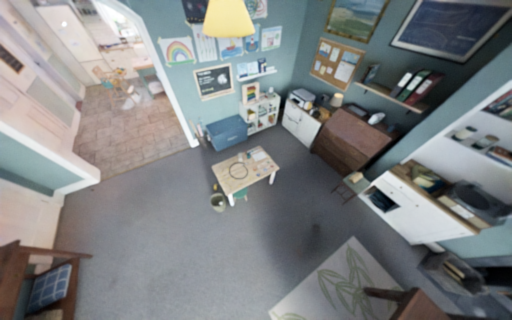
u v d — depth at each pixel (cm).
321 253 207.3
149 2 163.4
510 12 119.4
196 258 202.0
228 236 219.3
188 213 239.6
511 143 141.9
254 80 299.7
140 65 383.7
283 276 191.0
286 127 363.5
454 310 173.3
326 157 290.3
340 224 231.7
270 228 226.9
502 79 119.3
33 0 367.4
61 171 232.3
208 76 247.7
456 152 173.9
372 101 226.2
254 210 243.9
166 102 443.2
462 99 139.3
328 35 241.9
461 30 140.7
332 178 283.9
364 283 187.2
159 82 479.0
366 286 185.5
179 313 169.2
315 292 181.4
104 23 439.4
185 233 221.2
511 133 139.9
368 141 219.2
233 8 96.9
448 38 148.3
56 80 392.5
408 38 170.5
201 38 208.6
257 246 211.7
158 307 172.1
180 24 188.1
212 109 295.5
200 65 231.3
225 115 322.1
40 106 291.1
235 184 214.6
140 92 478.2
